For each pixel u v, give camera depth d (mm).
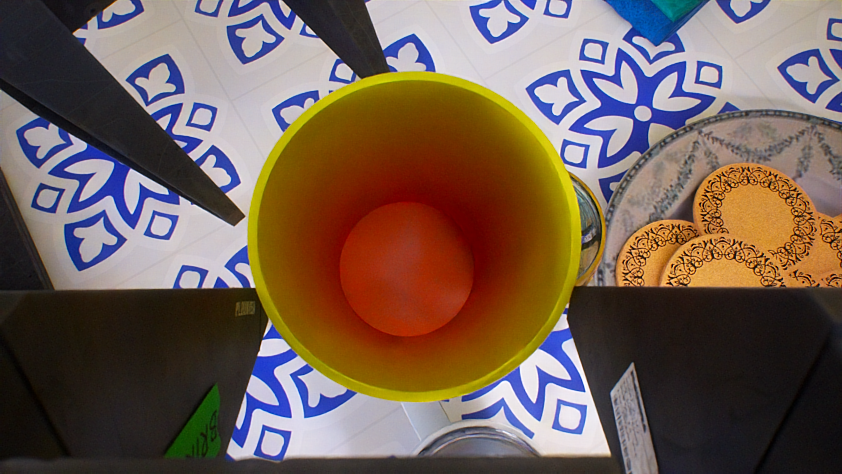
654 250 471
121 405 77
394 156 202
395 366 171
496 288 212
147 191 529
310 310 173
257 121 547
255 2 582
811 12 570
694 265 458
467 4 578
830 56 557
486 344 169
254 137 542
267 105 551
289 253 170
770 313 65
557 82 553
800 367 60
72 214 524
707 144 501
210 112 550
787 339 62
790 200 482
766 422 65
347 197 221
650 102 546
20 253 467
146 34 574
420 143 190
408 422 472
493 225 216
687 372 85
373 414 474
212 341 111
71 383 66
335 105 146
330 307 209
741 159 501
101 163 537
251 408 477
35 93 143
